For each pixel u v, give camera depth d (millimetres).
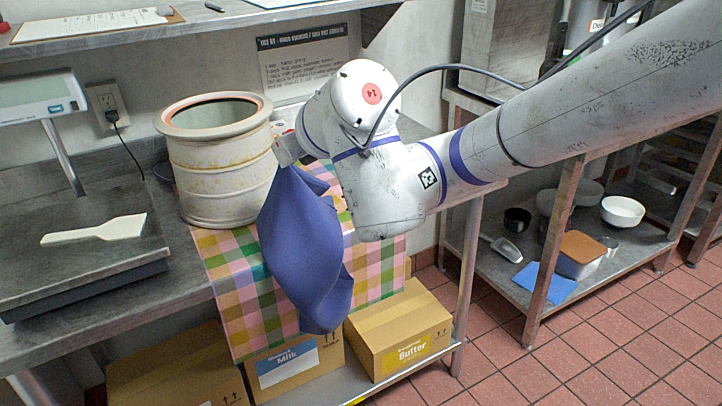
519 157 495
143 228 914
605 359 1700
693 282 2010
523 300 1700
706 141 2042
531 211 2180
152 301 839
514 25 1443
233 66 1287
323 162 1265
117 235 889
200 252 952
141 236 891
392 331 1417
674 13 328
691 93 327
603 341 1769
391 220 571
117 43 892
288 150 711
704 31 302
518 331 1827
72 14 1054
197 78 1255
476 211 1246
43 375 1255
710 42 300
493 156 523
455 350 1584
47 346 769
